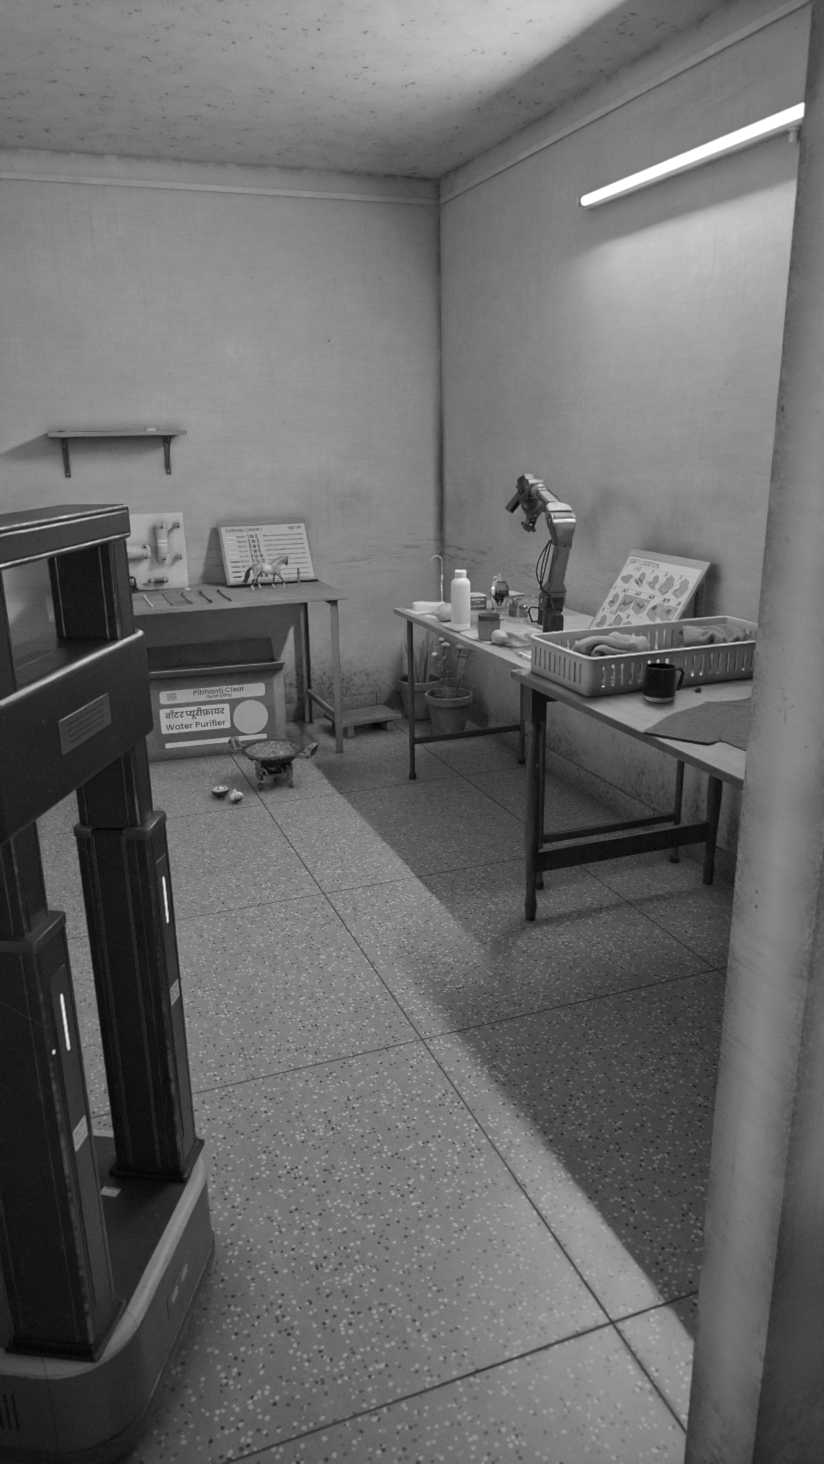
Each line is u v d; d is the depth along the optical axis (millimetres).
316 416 4931
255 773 4516
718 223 3021
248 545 4870
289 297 4735
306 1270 1834
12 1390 1394
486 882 3387
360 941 3012
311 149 4293
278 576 4697
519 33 3076
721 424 3119
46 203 4281
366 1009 2657
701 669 2862
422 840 3744
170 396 4668
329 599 4514
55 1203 1314
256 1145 2158
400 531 5247
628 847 3178
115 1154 1775
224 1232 1925
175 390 4669
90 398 4550
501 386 4487
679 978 2777
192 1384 1618
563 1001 2677
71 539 1286
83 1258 1347
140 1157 1718
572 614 3993
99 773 1520
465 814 3988
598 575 3907
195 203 4484
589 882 3373
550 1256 1854
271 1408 1576
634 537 3642
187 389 4686
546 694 2731
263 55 3214
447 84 3517
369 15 2922
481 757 4676
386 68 3351
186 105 3688
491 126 4017
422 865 3529
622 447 3647
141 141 4132
